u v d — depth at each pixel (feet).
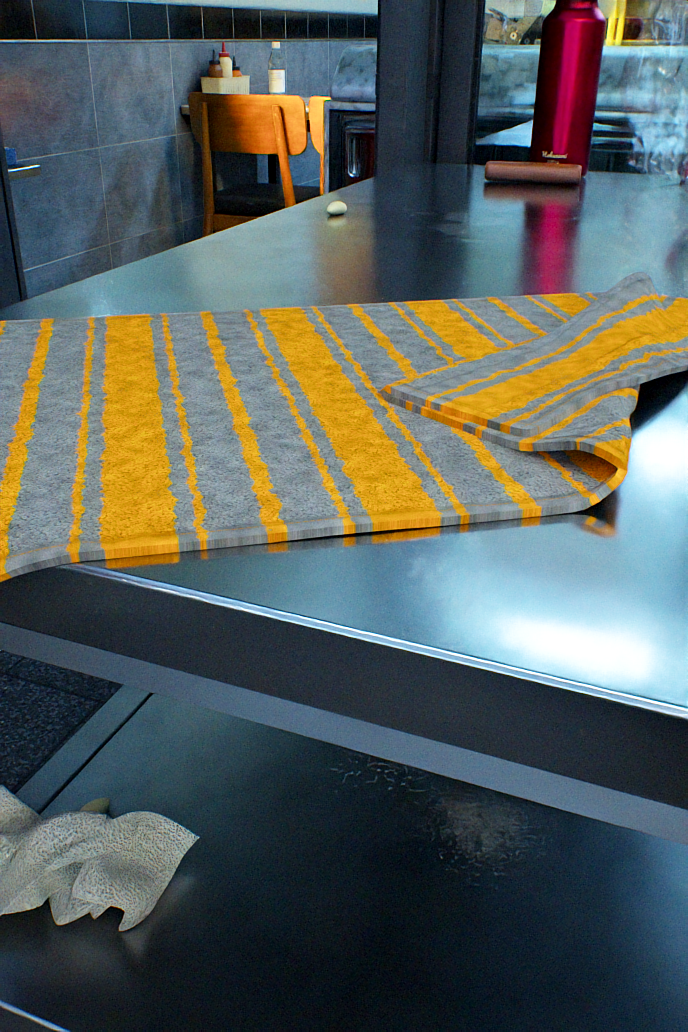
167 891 2.131
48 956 1.981
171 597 1.082
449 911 2.089
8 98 8.962
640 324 1.856
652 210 3.431
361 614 1.031
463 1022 1.857
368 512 1.217
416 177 4.173
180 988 1.917
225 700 1.289
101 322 2.006
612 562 1.138
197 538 1.154
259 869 2.188
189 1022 1.852
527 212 3.376
